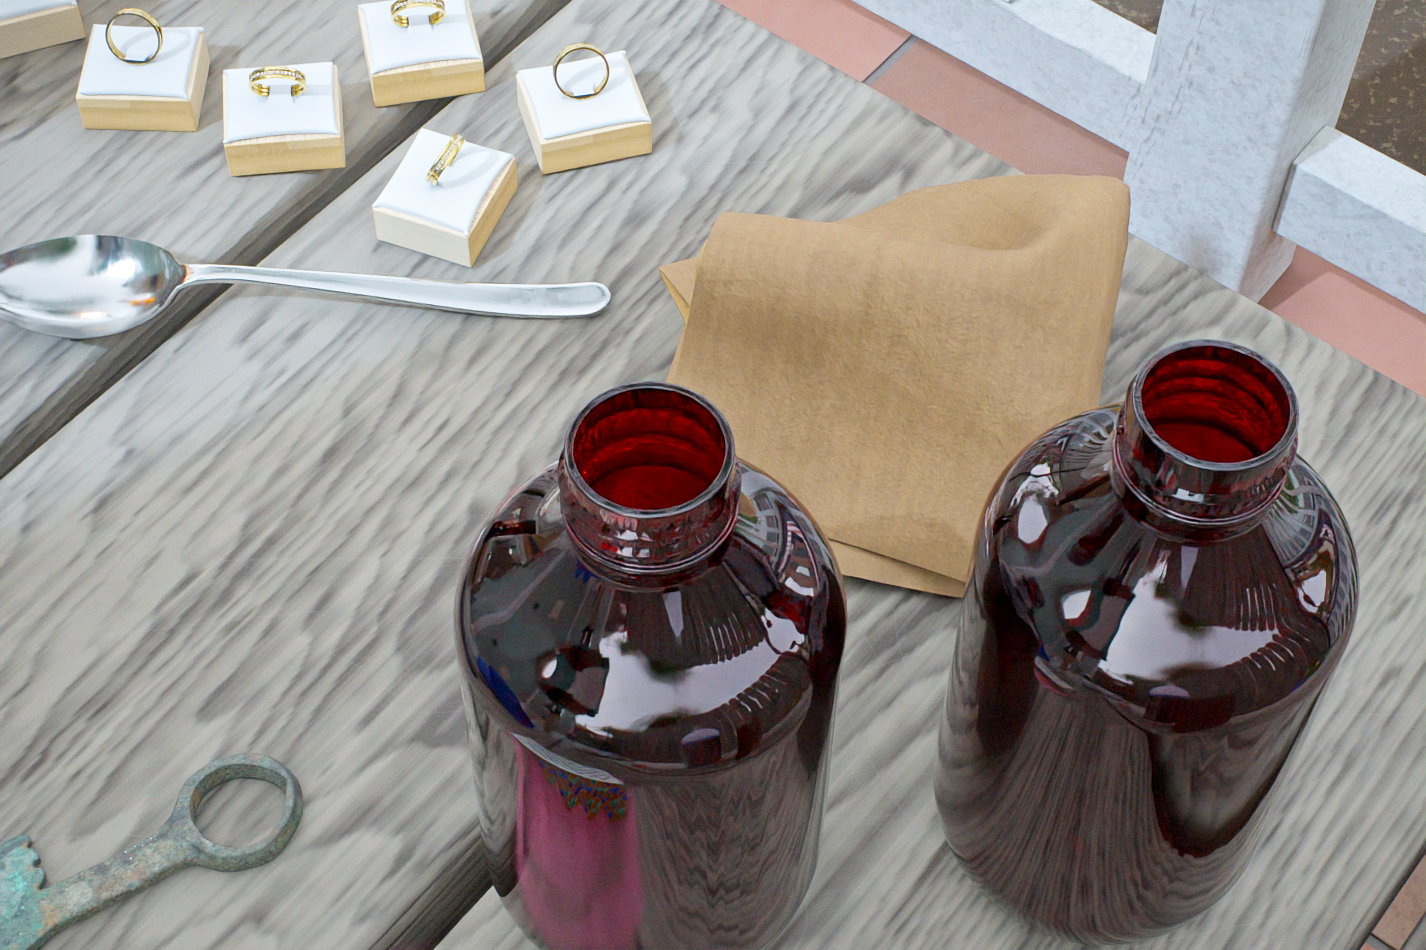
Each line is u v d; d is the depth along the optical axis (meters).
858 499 0.502
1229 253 1.446
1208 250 1.456
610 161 0.574
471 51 0.577
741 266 0.490
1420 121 1.631
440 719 0.486
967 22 1.495
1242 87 1.349
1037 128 1.612
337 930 0.459
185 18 0.598
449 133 0.578
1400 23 1.685
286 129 0.559
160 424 0.527
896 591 0.507
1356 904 0.468
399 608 0.501
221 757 0.480
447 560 0.508
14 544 0.508
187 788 0.469
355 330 0.543
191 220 0.560
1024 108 1.622
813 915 0.464
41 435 0.537
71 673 0.490
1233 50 1.335
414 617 0.500
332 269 0.553
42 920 0.455
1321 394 0.540
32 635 0.495
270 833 0.464
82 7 0.599
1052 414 0.490
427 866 0.468
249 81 0.559
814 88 0.590
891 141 0.580
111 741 0.481
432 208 0.546
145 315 0.537
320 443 0.525
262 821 0.472
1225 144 1.387
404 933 0.466
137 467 0.520
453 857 0.470
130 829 0.470
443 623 0.499
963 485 0.496
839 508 0.503
